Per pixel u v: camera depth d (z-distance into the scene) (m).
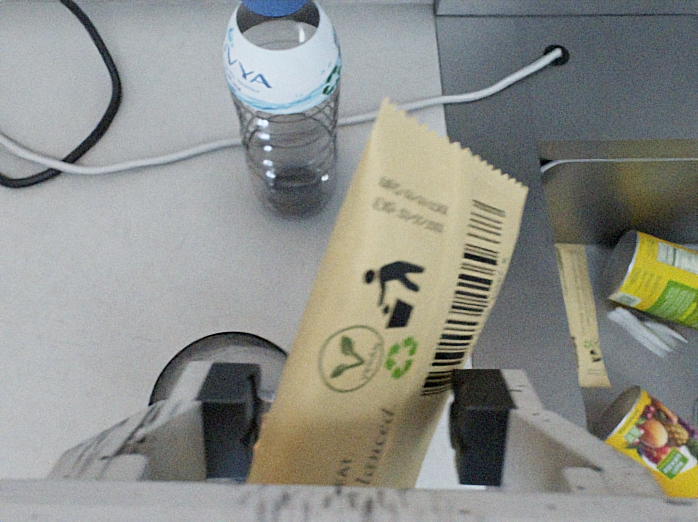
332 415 0.105
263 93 0.294
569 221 0.610
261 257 0.425
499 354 0.402
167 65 0.489
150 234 0.429
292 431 0.102
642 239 0.593
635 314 0.625
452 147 0.114
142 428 0.101
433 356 0.120
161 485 0.077
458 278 0.119
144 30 0.503
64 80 0.480
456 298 0.120
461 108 0.481
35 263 0.418
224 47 0.298
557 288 0.422
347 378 0.105
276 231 0.433
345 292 0.101
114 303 0.408
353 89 0.485
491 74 0.495
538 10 0.516
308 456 0.104
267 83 0.289
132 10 0.511
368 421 0.110
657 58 0.507
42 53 0.490
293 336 0.403
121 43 0.497
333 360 0.102
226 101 0.477
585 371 0.597
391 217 0.101
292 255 0.426
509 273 0.425
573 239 0.653
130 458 0.093
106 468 0.090
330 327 0.101
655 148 0.487
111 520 0.071
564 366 0.400
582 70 0.500
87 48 0.494
